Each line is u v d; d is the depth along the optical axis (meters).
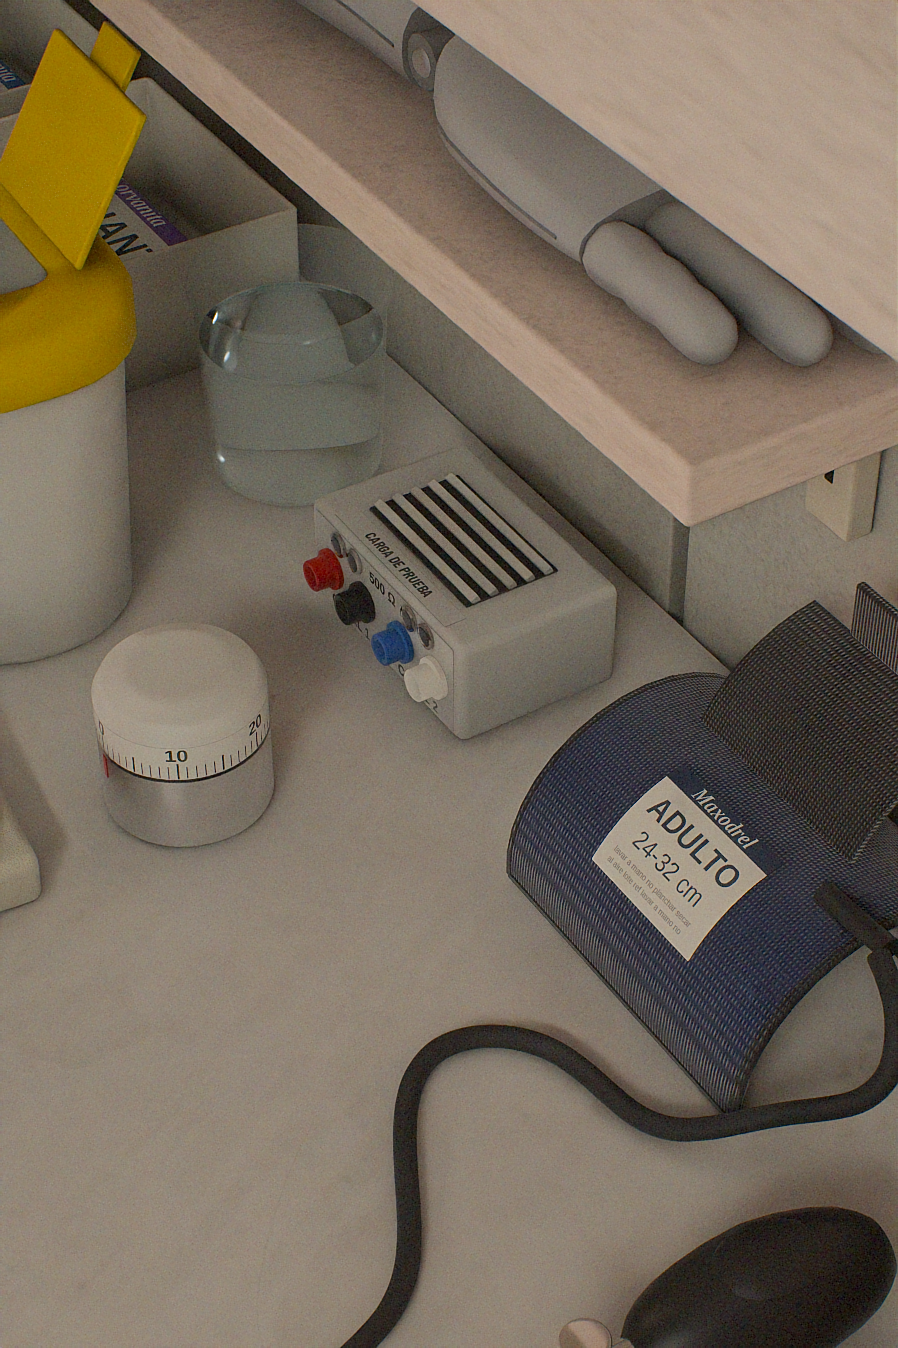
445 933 0.884
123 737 0.886
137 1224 0.792
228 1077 0.836
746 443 0.675
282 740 0.960
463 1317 0.766
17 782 0.943
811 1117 0.785
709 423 0.682
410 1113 0.816
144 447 1.101
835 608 0.912
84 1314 0.767
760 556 0.943
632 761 0.861
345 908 0.894
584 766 0.869
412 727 0.965
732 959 0.810
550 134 0.742
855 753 0.823
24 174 0.952
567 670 0.959
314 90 0.821
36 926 0.888
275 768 0.948
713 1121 0.801
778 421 0.682
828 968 0.792
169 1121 0.823
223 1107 0.827
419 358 1.132
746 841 0.827
